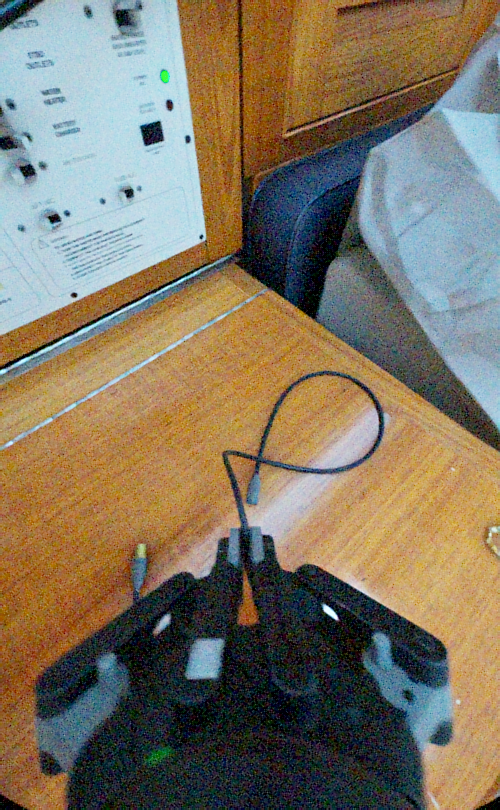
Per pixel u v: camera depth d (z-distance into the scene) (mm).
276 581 127
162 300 405
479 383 297
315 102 385
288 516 260
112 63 240
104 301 366
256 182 401
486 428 345
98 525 254
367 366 349
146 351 357
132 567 229
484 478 280
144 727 77
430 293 289
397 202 289
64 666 92
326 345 365
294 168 405
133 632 105
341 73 386
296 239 390
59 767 87
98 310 369
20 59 209
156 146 295
